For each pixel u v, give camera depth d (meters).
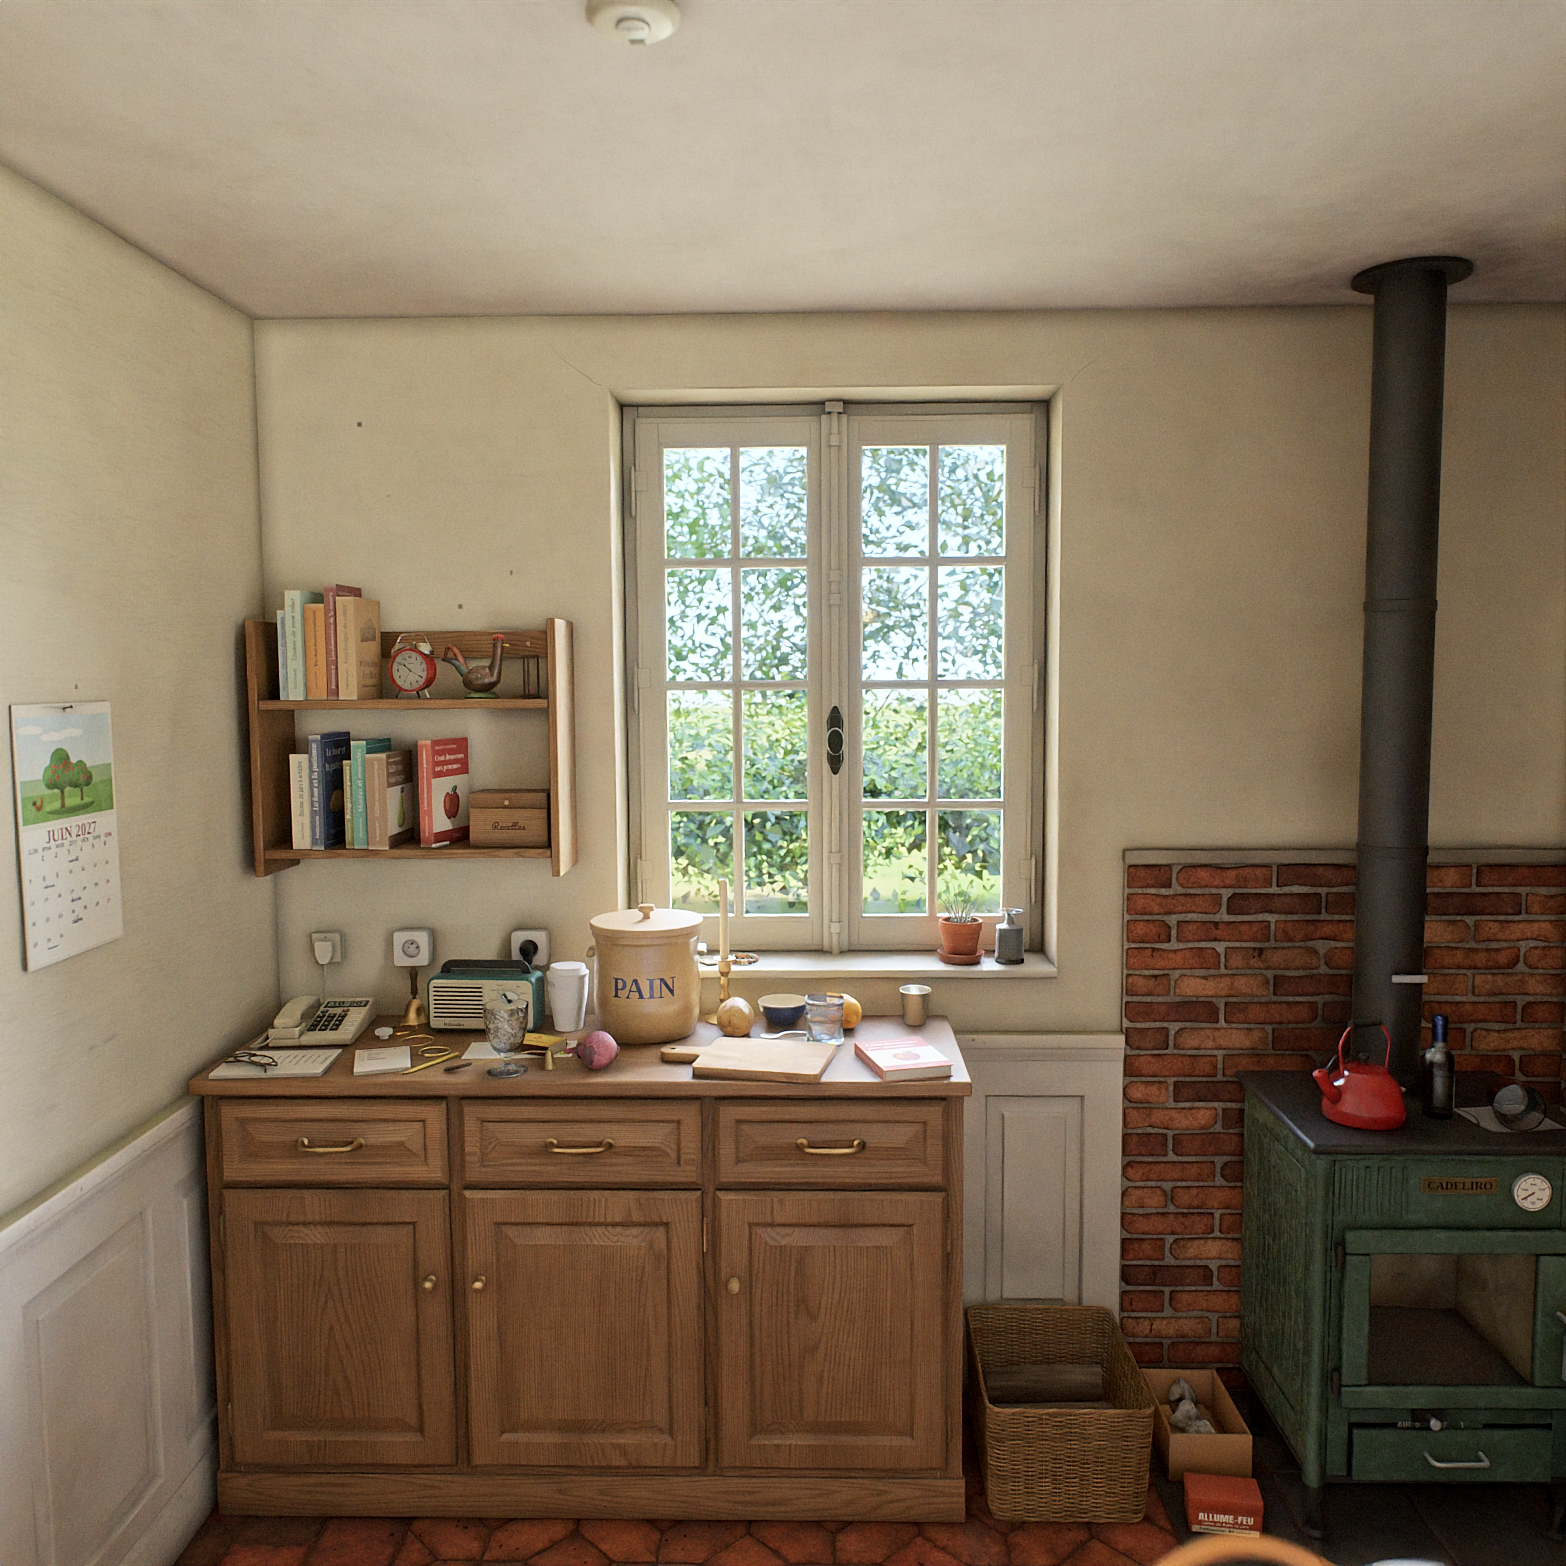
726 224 2.209
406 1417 2.467
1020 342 2.751
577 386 2.781
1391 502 2.499
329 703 2.663
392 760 2.711
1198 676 2.801
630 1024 2.606
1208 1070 2.850
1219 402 2.752
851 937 3.021
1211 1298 2.892
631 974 2.594
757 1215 2.413
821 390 2.801
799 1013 2.733
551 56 1.604
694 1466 2.458
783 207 2.130
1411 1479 2.366
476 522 2.810
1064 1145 2.877
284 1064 2.473
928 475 2.943
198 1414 2.493
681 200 2.095
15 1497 1.915
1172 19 1.522
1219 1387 2.771
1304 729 2.805
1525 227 2.248
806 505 2.949
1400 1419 2.372
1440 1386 2.346
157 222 2.182
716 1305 2.451
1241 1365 2.772
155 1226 2.320
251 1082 2.401
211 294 2.594
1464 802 2.810
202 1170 2.518
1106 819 2.832
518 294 2.610
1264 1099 2.564
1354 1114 2.384
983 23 1.528
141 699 2.320
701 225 2.213
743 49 1.589
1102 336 2.746
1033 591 2.957
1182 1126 2.862
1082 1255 2.896
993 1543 2.414
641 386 2.778
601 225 2.210
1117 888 2.844
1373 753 2.557
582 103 1.736
